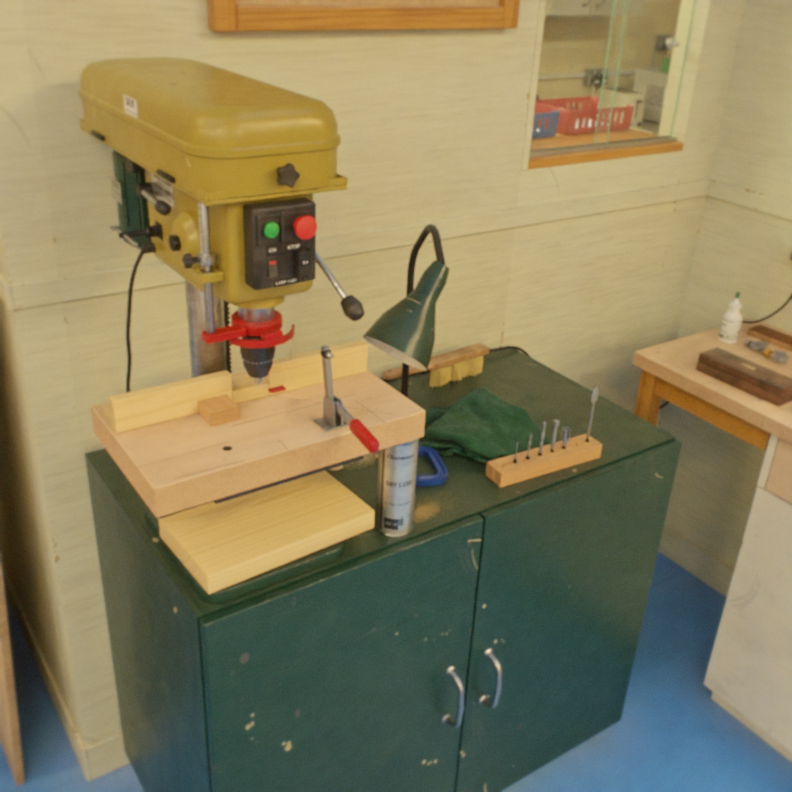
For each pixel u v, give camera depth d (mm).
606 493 1775
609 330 2500
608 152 2206
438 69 1831
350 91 1737
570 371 2474
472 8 1781
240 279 1144
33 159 1457
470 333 2192
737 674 2207
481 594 1672
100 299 1618
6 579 2522
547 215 2165
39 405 1634
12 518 2181
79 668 1926
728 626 2196
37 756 2113
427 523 1556
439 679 1706
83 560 1821
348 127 1766
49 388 1631
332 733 1584
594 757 2189
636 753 2206
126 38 1464
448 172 1953
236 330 1207
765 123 2306
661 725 2290
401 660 1613
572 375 2487
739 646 2181
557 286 2303
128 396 1221
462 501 1623
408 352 1438
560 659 1936
